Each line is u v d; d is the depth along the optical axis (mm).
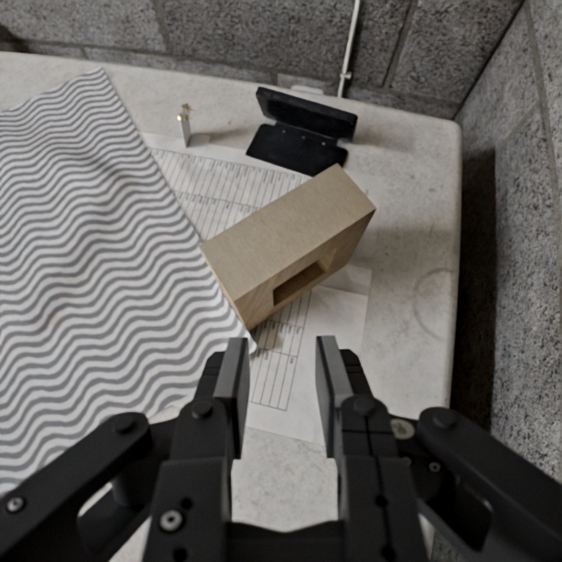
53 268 353
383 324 340
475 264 481
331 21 573
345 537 57
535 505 57
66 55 784
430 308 344
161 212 387
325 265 323
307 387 319
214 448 76
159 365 327
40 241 365
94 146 421
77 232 368
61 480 67
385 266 361
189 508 59
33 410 312
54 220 374
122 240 374
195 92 453
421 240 371
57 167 398
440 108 680
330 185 257
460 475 70
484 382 392
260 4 574
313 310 346
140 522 80
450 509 78
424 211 384
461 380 447
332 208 250
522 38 450
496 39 521
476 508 77
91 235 370
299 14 575
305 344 334
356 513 54
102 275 360
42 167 399
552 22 376
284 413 311
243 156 414
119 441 77
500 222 434
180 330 339
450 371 325
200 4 598
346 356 120
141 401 315
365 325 340
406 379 320
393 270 360
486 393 382
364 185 397
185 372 324
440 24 527
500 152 467
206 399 92
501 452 70
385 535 50
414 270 359
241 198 393
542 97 384
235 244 241
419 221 380
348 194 254
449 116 692
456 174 403
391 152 414
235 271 234
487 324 416
